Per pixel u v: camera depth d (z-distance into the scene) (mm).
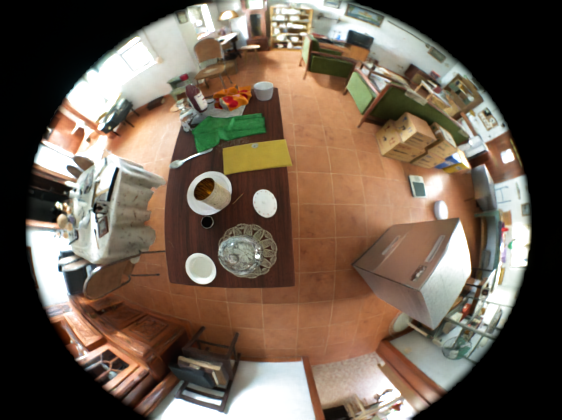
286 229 502
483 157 954
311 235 1348
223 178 503
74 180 794
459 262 489
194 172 518
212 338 1238
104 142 1487
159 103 1464
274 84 1531
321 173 1400
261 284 485
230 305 1284
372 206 1376
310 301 1293
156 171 1401
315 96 1509
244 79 1550
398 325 1213
